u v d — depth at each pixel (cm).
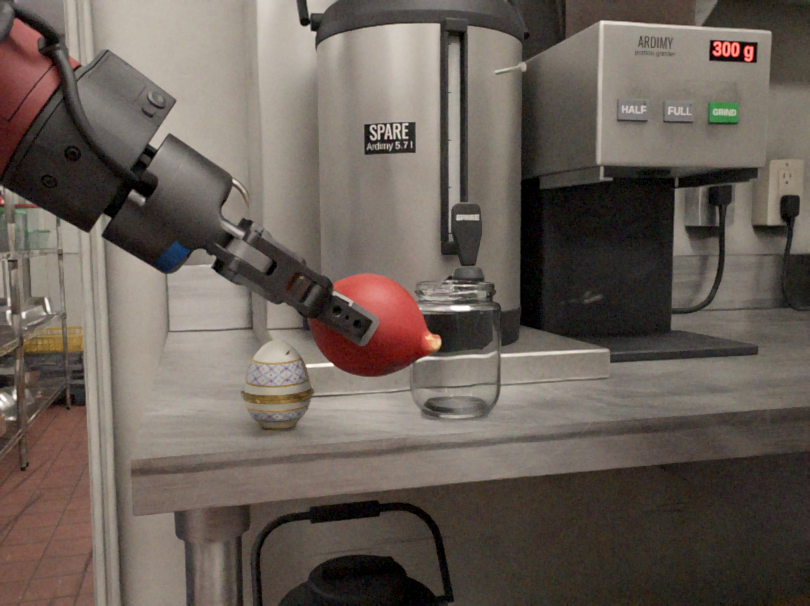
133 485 49.3
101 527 115.1
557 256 97.1
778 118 141.4
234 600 56.3
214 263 49.8
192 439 53.7
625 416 59.4
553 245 96.8
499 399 65.8
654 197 99.9
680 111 82.5
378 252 72.1
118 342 115.0
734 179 90.1
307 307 44.4
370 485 53.5
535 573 137.2
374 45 70.2
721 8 136.2
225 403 65.2
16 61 40.0
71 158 41.4
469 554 133.5
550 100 90.8
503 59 72.9
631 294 100.4
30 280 600.9
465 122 69.3
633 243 99.7
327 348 50.9
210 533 54.2
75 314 608.1
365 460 53.2
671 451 59.7
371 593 88.0
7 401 361.7
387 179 71.0
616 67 80.4
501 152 73.6
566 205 96.7
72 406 477.2
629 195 98.9
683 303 136.9
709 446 60.5
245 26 103.6
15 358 341.0
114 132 42.3
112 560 115.7
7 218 334.9
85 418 445.2
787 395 66.7
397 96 70.0
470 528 133.1
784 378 74.4
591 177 83.0
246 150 117.2
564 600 139.3
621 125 81.2
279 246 47.0
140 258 46.2
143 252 45.3
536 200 97.7
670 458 59.7
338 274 75.4
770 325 116.4
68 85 40.4
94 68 44.6
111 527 115.2
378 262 72.2
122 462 116.8
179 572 120.6
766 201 138.1
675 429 59.6
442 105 69.4
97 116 41.9
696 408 62.0
